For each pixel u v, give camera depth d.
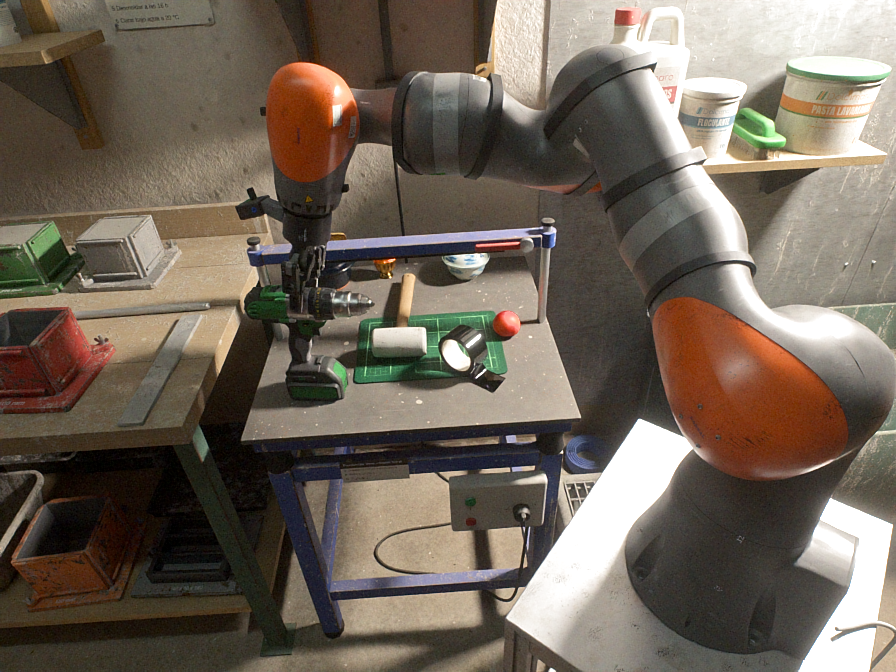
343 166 0.821
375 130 0.865
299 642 1.437
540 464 1.088
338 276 1.340
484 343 1.065
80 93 1.228
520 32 1.217
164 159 1.341
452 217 1.465
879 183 1.460
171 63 1.220
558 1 1.182
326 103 0.741
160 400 0.928
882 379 0.545
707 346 0.569
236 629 1.471
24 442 0.881
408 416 1.014
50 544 1.379
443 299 1.321
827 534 0.701
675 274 0.622
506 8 1.189
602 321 1.681
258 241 1.082
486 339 1.183
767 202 1.477
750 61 1.269
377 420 1.009
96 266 1.216
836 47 1.260
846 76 1.109
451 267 1.347
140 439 0.889
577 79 0.686
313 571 1.265
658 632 0.762
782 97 1.240
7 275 1.217
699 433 0.574
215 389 1.772
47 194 1.377
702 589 0.720
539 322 1.225
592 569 0.840
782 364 0.537
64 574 1.296
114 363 1.016
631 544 0.843
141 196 1.392
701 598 0.724
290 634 1.450
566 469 1.846
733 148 1.274
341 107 0.756
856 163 1.215
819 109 1.165
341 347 1.189
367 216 1.452
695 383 0.572
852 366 0.536
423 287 1.368
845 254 1.583
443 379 1.091
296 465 1.077
